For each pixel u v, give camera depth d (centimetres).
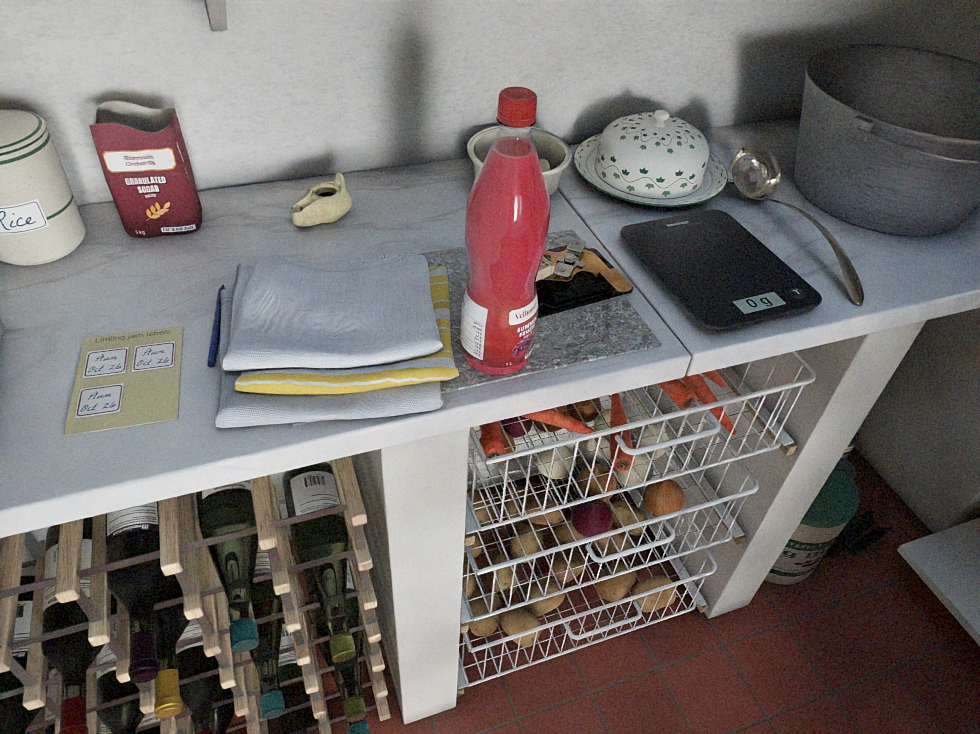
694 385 116.2
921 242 98.3
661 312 84.2
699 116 119.3
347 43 92.2
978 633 135.9
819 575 159.0
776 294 84.8
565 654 142.9
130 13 81.8
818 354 103.8
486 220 61.7
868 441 181.7
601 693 137.8
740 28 110.6
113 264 85.2
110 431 66.9
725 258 89.7
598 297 84.6
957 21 124.5
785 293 85.1
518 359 73.3
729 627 149.0
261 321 74.4
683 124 103.1
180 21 84.0
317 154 100.9
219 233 91.0
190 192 87.1
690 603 152.4
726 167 111.0
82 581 94.9
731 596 145.3
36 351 74.0
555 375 75.5
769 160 104.1
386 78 97.0
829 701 139.0
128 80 86.4
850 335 87.2
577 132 113.2
